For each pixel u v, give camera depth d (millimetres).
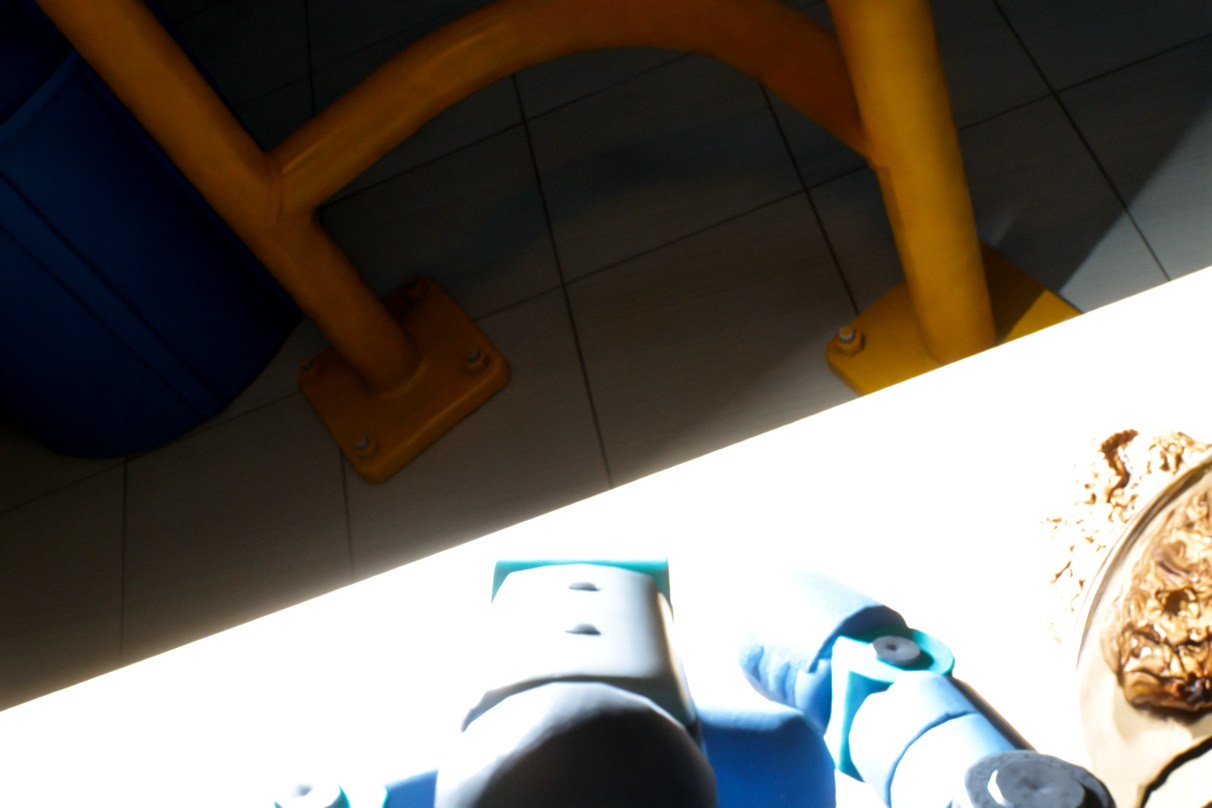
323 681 487
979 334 1393
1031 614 410
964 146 1645
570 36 1429
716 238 1702
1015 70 1683
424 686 471
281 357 1858
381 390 1698
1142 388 437
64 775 504
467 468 1639
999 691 400
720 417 1552
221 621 1642
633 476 1549
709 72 1873
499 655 83
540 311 1737
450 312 1743
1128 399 437
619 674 78
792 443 473
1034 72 1671
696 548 464
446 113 2022
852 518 449
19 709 530
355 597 502
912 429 460
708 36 1340
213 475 1782
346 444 1684
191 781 483
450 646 476
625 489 487
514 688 77
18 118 1327
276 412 1804
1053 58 1673
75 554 1792
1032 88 1658
